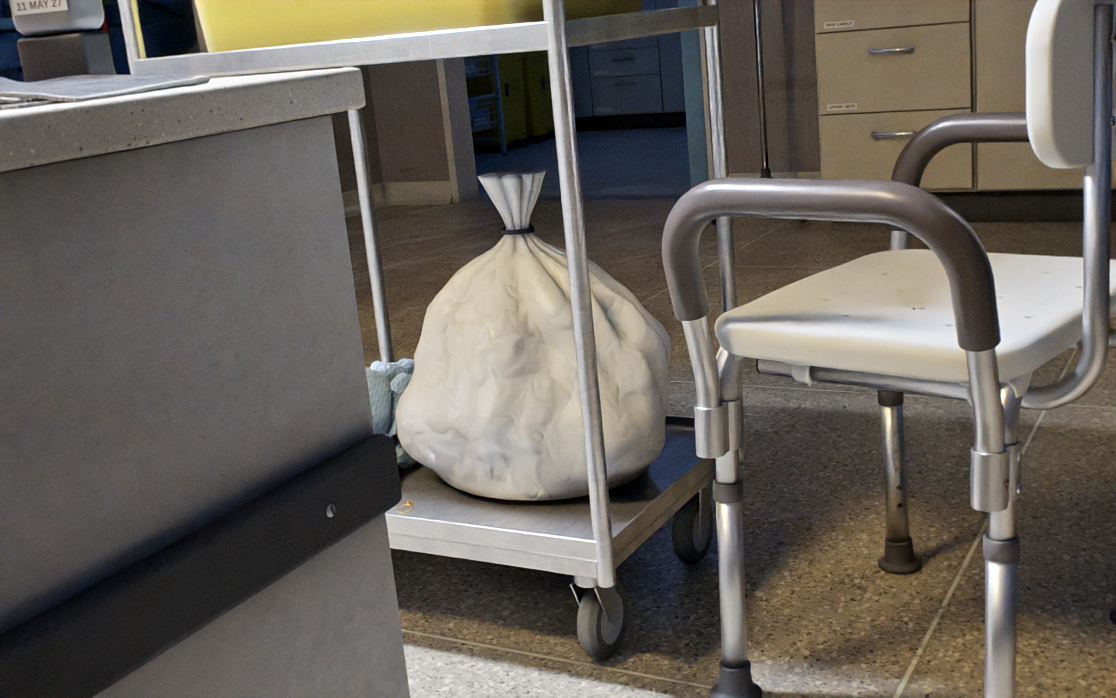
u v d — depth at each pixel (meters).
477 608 1.714
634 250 4.129
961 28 3.865
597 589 1.493
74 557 0.755
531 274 1.566
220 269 0.851
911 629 1.548
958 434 2.191
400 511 1.616
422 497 1.662
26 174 0.716
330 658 0.968
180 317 0.821
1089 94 1.083
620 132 8.102
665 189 5.421
